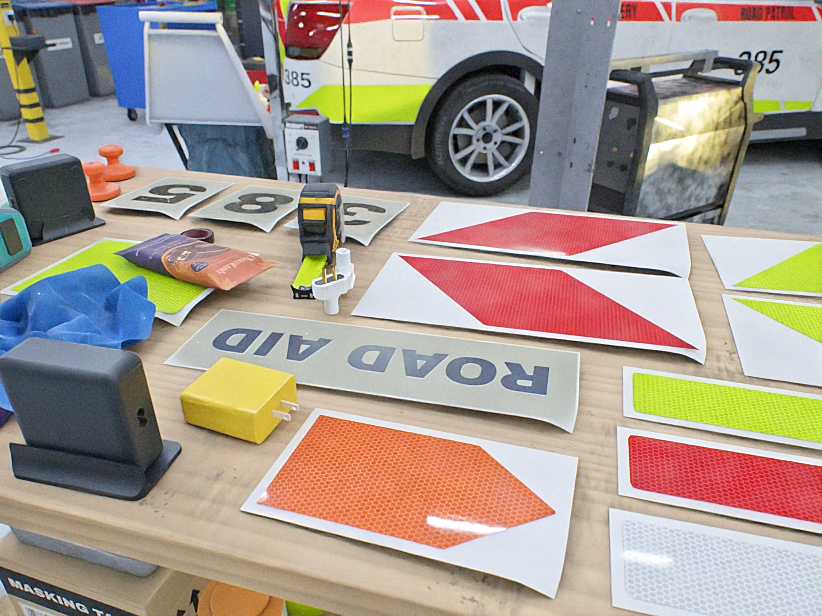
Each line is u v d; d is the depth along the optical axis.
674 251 0.775
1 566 0.845
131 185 1.011
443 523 0.401
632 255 0.767
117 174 1.019
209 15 1.991
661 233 0.827
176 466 0.455
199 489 0.436
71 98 5.493
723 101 2.178
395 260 0.768
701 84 2.266
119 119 5.056
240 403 0.470
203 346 0.592
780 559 0.386
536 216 0.892
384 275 0.731
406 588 0.369
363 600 0.375
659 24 3.236
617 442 0.481
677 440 0.483
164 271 0.692
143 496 0.427
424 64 3.033
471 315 0.643
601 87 1.941
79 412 0.410
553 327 0.618
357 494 0.426
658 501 0.428
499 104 3.432
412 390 0.525
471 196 3.517
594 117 1.994
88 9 5.499
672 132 2.072
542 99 2.059
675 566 0.382
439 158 3.297
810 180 3.826
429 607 0.361
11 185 0.763
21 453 0.440
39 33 5.080
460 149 3.400
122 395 0.401
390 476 0.440
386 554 0.390
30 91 4.306
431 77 3.065
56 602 0.844
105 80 5.839
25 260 0.759
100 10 4.559
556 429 0.495
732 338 0.619
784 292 0.700
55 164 0.793
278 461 0.459
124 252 0.732
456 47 3.026
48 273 0.723
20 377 0.406
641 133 1.988
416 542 0.388
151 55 2.100
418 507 0.413
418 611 0.366
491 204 0.952
